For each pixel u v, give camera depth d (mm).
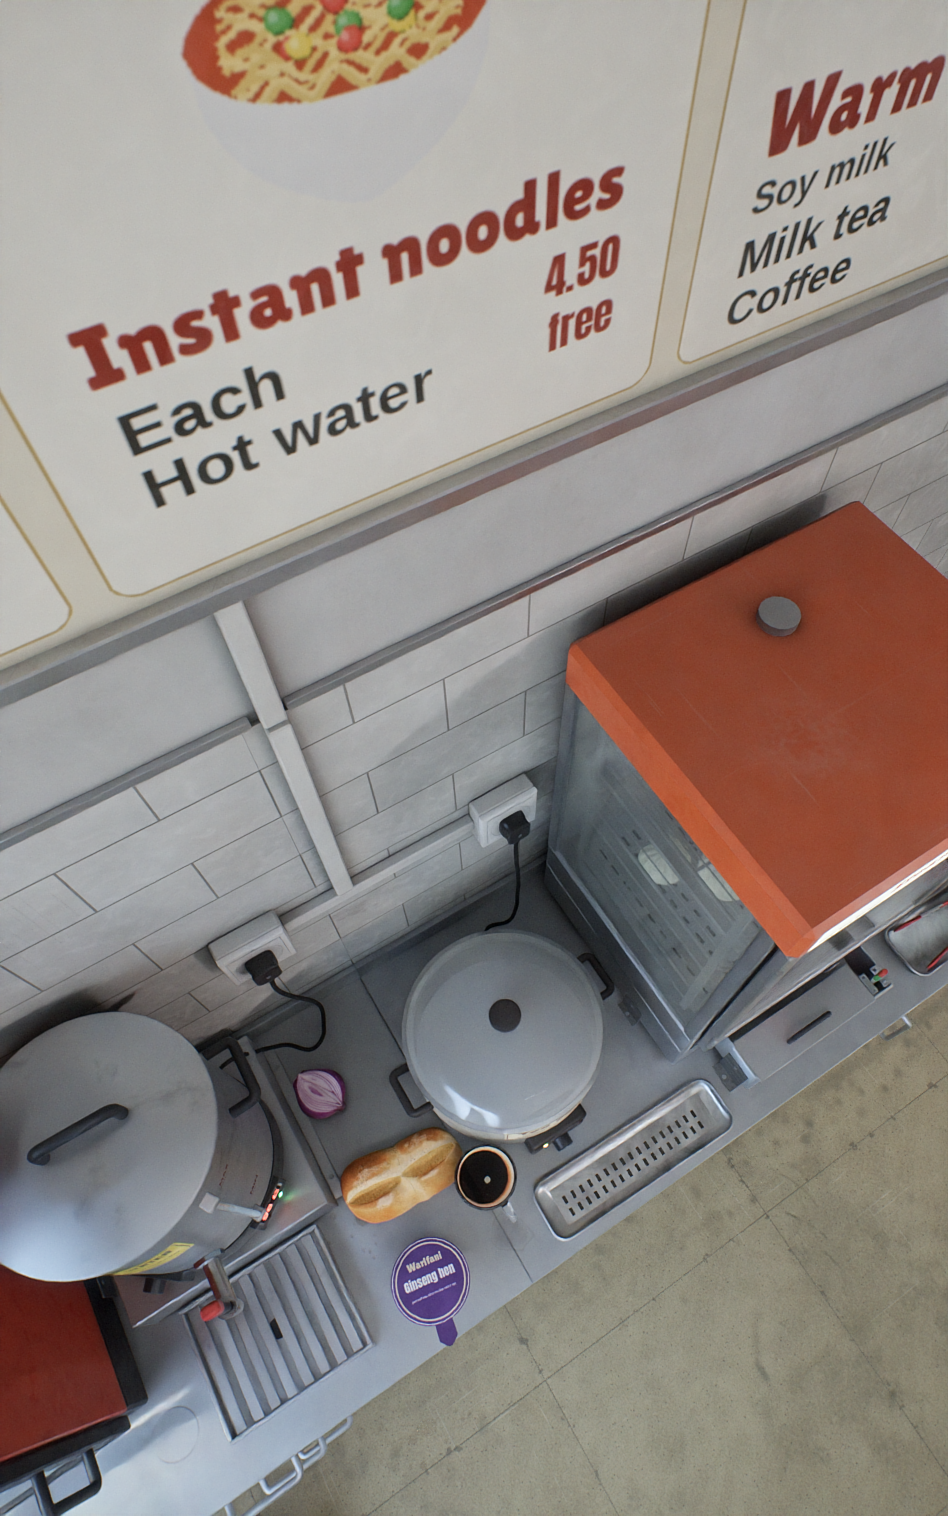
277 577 638
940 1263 2005
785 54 547
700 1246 2021
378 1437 1846
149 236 433
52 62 363
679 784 853
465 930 1474
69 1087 911
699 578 979
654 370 706
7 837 731
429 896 1354
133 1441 1137
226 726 784
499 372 621
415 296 538
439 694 928
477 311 571
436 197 497
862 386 925
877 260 750
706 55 519
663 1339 1932
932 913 1488
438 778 1072
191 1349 1185
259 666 725
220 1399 1151
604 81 497
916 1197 2071
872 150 649
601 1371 1903
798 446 947
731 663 914
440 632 840
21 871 775
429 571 776
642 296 638
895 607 952
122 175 407
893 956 1454
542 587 875
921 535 1318
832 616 945
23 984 918
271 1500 1187
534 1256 1241
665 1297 1971
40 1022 999
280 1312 1188
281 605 708
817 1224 2043
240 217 449
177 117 401
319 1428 1144
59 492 510
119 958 986
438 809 1138
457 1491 1803
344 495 631
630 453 801
